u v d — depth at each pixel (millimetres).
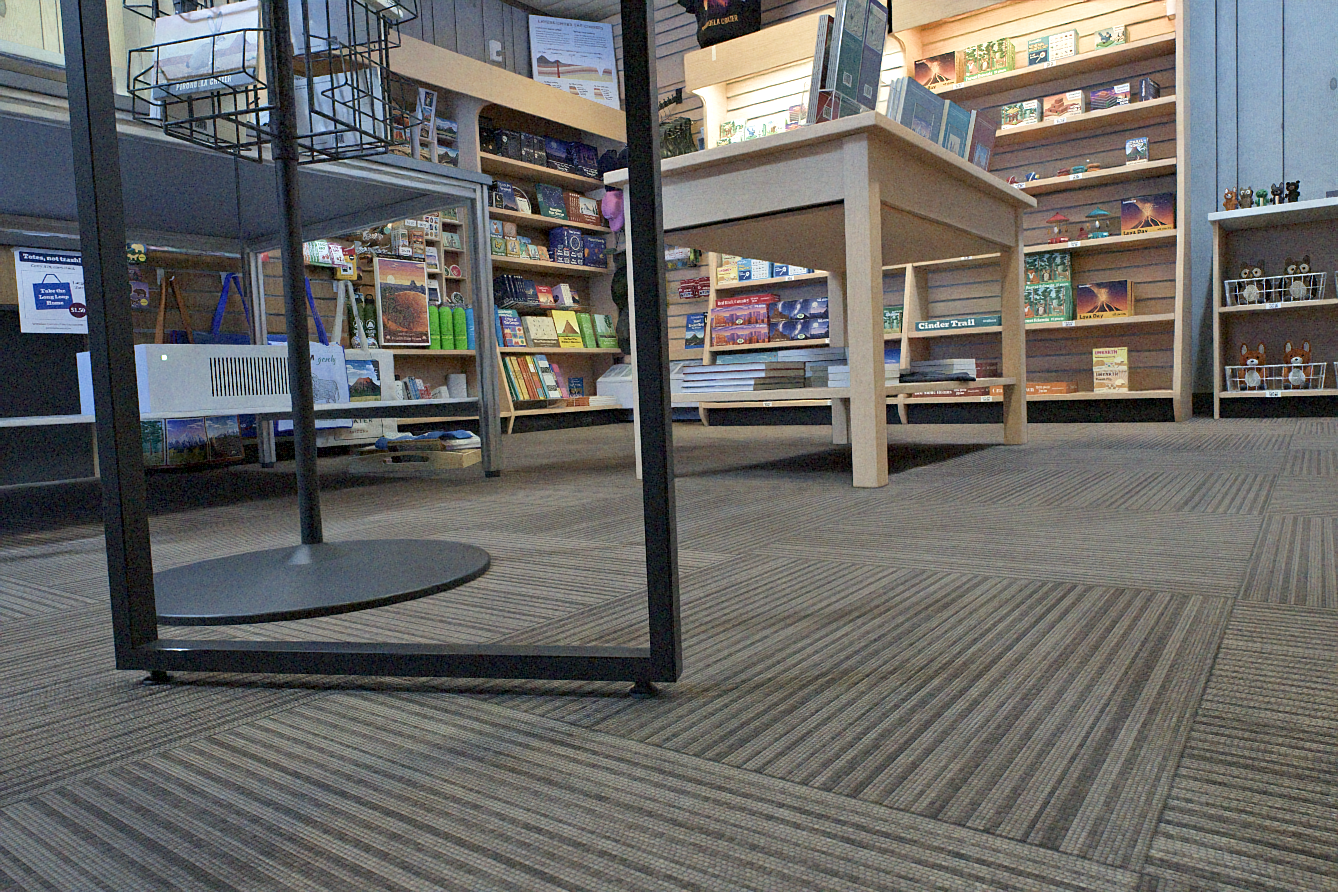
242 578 1124
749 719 646
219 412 1959
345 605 1018
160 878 464
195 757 621
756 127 4960
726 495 1923
